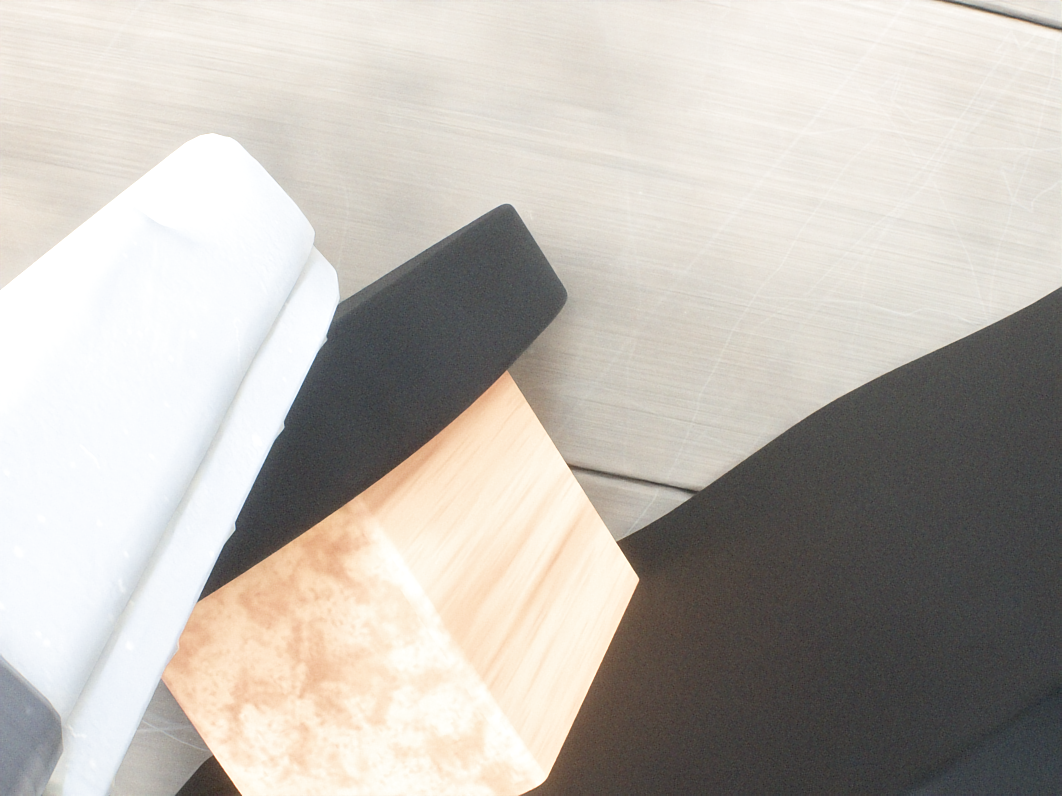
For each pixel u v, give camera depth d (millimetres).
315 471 109
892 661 105
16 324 75
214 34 173
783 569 136
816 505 147
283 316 89
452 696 122
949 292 177
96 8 173
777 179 174
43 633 64
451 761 123
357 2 171
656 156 174
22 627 63
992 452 131
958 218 174
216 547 76
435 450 134
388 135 175
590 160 175
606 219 177
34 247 181
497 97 173
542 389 183
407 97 174
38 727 60
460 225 178
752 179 174
